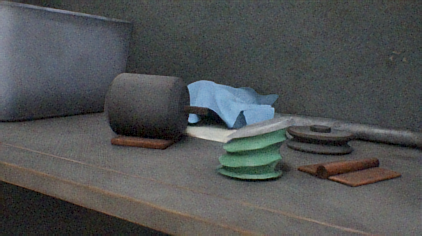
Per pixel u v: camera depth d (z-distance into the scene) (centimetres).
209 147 56.4
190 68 102.1
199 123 73.6
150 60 108.0
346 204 36.8
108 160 46.3
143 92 53.5
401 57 78.8
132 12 109.9
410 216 34.8
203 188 38.7
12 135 55.8
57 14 68.2
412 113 78.4
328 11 84.9
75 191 38.2
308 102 88.1
